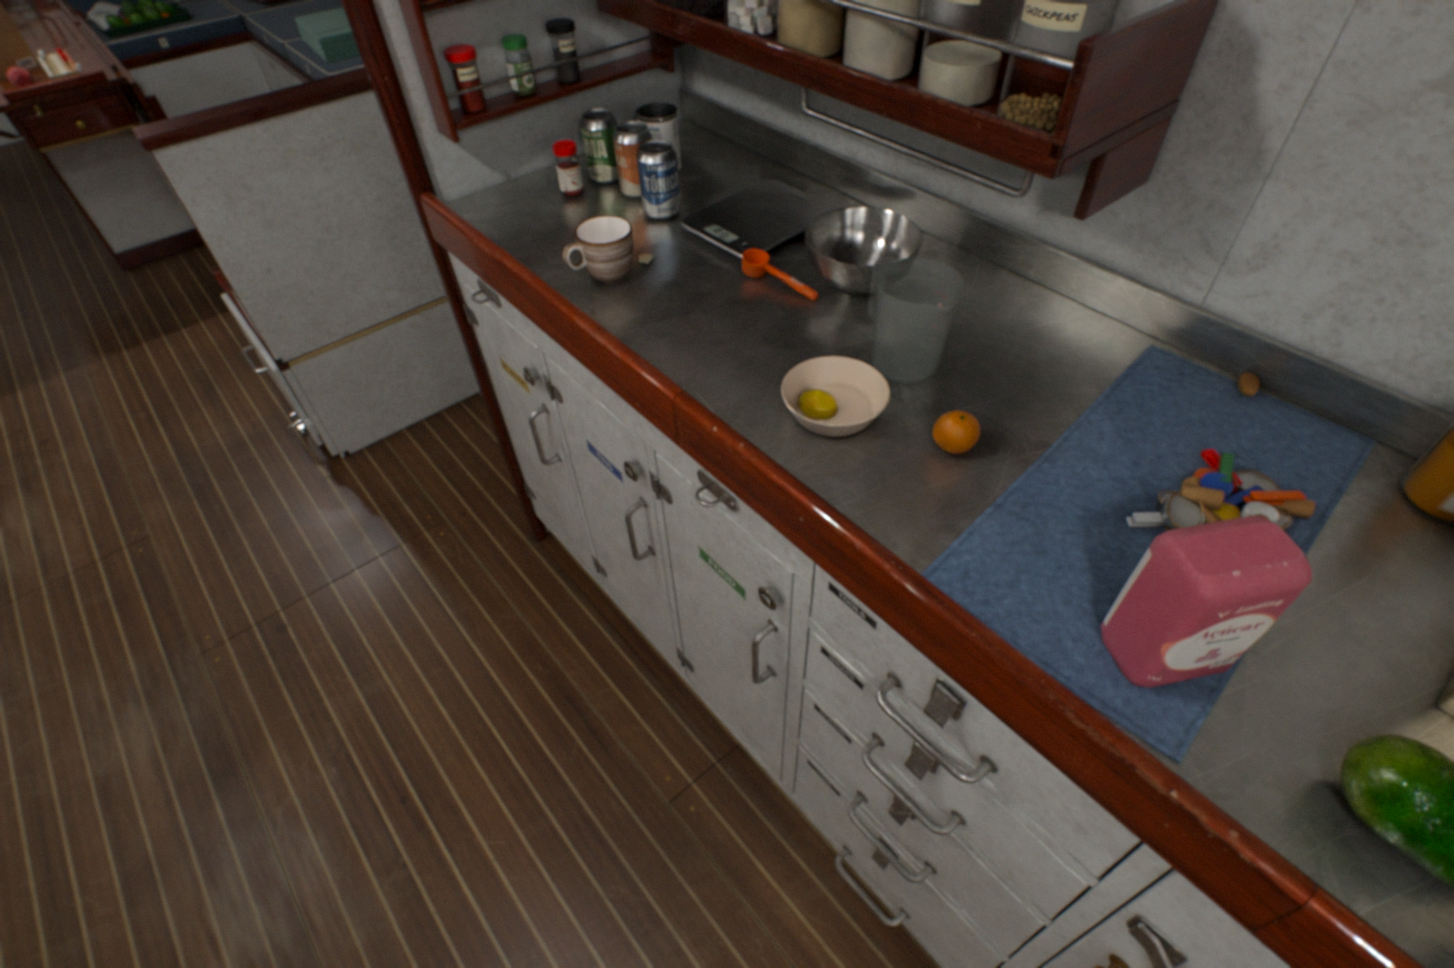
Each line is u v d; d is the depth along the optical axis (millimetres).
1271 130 807
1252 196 851
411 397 2290
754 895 1406
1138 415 902
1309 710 648
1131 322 1024
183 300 2876
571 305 1038
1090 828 703
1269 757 622
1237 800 599
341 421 2183
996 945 1015
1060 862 776
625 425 1126
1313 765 616
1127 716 646
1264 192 840
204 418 2397
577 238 1090
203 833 1516
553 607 1860
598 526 1523
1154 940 699
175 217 3060
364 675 1749
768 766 1432
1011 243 1108
